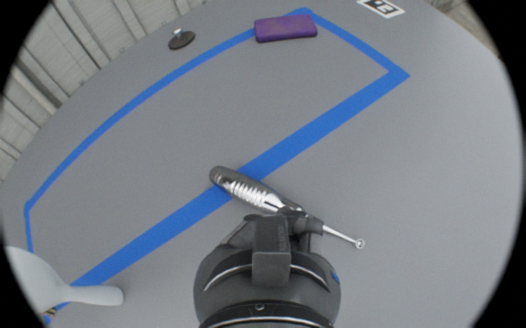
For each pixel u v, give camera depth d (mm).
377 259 217
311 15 405
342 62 336
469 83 285
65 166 352
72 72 481
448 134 257
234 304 82
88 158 345
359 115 291
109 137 353
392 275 206
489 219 196
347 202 249
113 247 269
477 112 260
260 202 240
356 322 193
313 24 365
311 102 311
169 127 334
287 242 91
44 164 374
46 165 371
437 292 183
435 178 238
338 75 325
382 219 233
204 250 252
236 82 349
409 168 250
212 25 440
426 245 210
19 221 327
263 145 295
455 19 1572
